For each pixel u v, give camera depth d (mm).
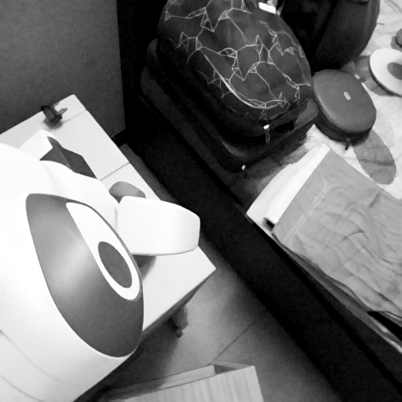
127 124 1293
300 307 1000
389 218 790
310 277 899
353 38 890
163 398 707
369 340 837
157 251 339
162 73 884
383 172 938
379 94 1049
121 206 354
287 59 724
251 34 712
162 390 713
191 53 736
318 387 1171
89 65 975
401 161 961
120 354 192
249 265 1128
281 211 801
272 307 1178
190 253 723
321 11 870
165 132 1058
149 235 342
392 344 758
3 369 173
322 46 948
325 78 959
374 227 772
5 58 772
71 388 187
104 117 1221
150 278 694
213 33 712
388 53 1105
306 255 752
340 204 795
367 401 995
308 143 942
